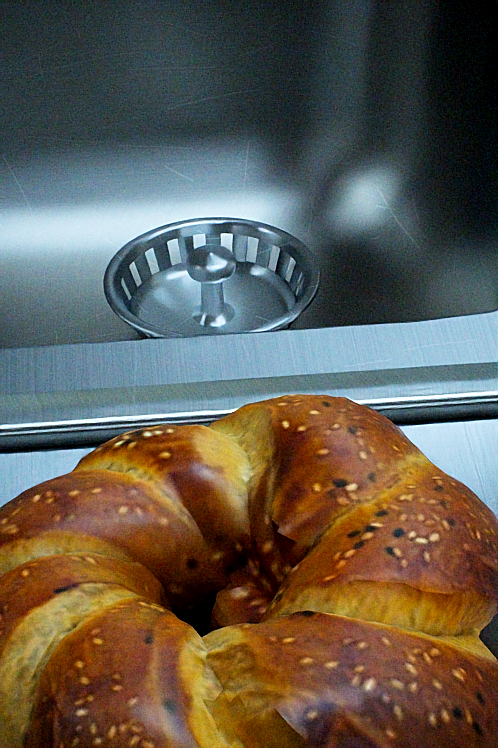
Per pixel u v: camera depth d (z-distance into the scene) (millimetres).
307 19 818
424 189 819
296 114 841
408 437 438
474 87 778
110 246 836
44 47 818
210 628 378
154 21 816
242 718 331
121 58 823
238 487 384
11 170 840
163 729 327
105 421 440
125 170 843
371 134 832
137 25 816
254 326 783
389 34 808
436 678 337
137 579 368
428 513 365
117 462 390
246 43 825
